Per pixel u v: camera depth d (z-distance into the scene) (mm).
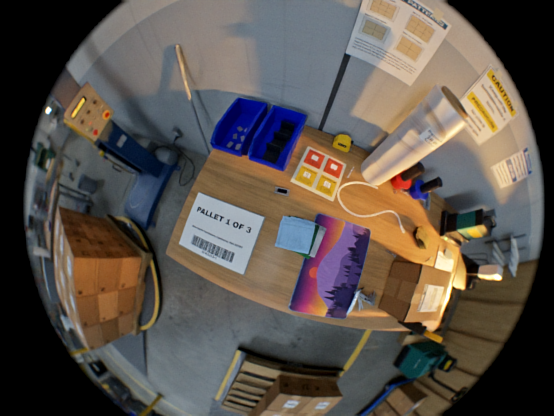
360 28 196
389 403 602
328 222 571
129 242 1144
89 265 481
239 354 1086
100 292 554
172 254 518
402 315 358
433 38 97
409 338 1089
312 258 541
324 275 529
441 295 355
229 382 966
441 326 1087
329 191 593
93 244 633
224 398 866
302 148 635
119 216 1304
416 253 558
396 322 485
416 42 145
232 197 578
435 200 622
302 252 529
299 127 542
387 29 160
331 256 545
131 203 1342
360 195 602
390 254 555
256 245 545
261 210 572
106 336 447
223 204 565
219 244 533
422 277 373
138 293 1048
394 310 406
